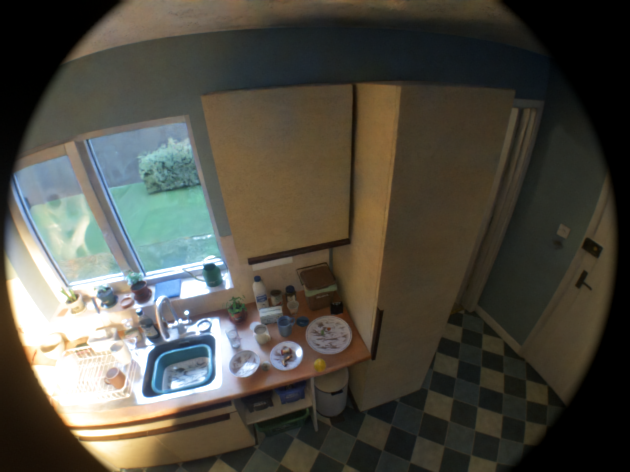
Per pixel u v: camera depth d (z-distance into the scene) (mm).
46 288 1460
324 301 1660
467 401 1946
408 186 924
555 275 1815
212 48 1014
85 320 1472
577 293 1650
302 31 1072
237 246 1177
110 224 1439
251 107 908
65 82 889
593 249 1463
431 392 2045
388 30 1156
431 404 1962
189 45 983
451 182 971
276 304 1690
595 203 1430
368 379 1583
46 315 1403
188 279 1747
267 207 1122
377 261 1115
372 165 995
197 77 1054
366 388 1643
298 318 1604
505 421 1764
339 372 1791
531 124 1703
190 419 1299
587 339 1570
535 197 1877
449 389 2049
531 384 1975
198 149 1206
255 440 1733
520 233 2067
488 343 2377
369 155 1002
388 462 1645
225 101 874
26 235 1279
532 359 2095
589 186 1451
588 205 1485
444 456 1632
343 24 1049
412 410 1938
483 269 2439
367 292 1288
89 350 1435
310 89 931
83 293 1574
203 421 1317
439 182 955
